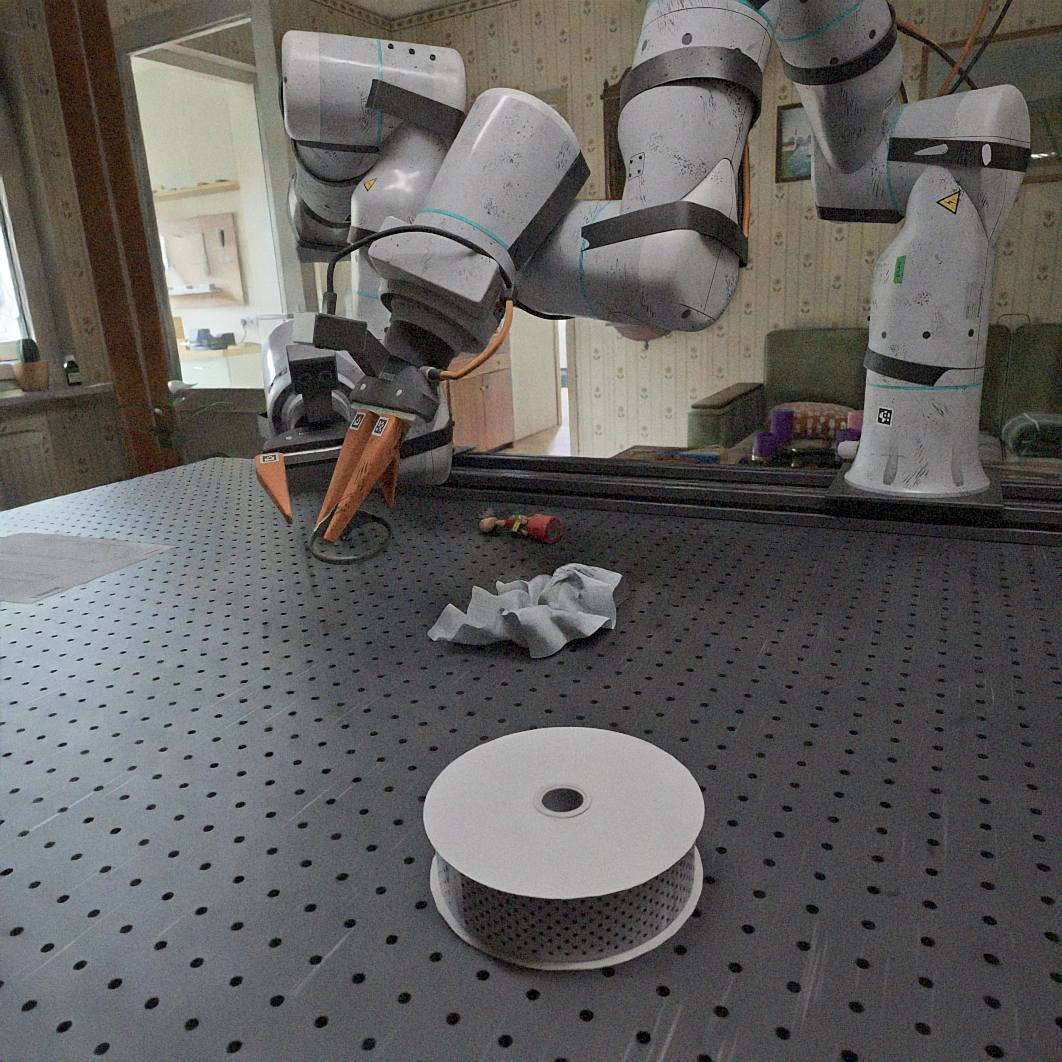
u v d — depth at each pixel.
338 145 0.854
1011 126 0.813
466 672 0.652
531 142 0.626
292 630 0.755
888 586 0.781
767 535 0.957
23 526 1.191
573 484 1.111
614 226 0.635
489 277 0.593
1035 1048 0.310
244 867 0.438
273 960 0.374
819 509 0.974
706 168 0.615
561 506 1.129
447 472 0.987
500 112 0.627
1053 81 3.076
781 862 0.419
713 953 0.365
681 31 0.602
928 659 0.630
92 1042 0.336
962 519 0.904
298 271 2.791
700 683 0.612
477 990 0.352
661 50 0.611
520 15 4.001
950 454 0.906
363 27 4.162
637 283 0.626
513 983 0.355
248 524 1.132
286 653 0.706
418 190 0.831
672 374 4.127
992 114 0.791
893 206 0.895
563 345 10.588
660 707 0.581
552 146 0.635
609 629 0.718
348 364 0.810
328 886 0.420
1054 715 0.541
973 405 0.903
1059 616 0.693
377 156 0.947
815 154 0.919
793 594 0.774
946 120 0.820
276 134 2.680
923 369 0.887
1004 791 0.465
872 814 0.453
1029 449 2.794
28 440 2.742
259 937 0.388
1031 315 3.327
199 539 1.072
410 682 0.640
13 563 1.010
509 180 0.622
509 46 4.070
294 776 0.520
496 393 5.555
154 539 1.084
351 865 0.435
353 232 0.856
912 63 3.288
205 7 2.679
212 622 0.785
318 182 0.984
